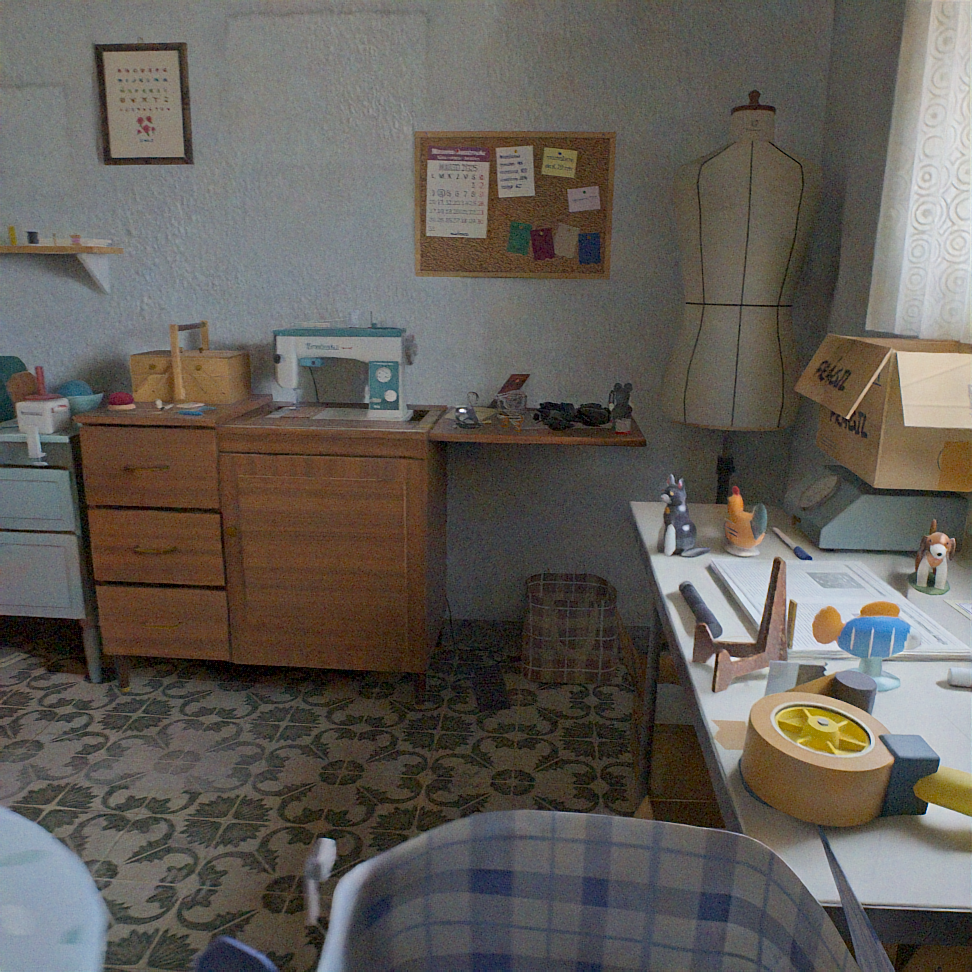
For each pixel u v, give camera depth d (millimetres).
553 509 2502
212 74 2266
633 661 1821
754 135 1979
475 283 2355
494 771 1940
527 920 382
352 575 2093
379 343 2157
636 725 1936
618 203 2275
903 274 1315
